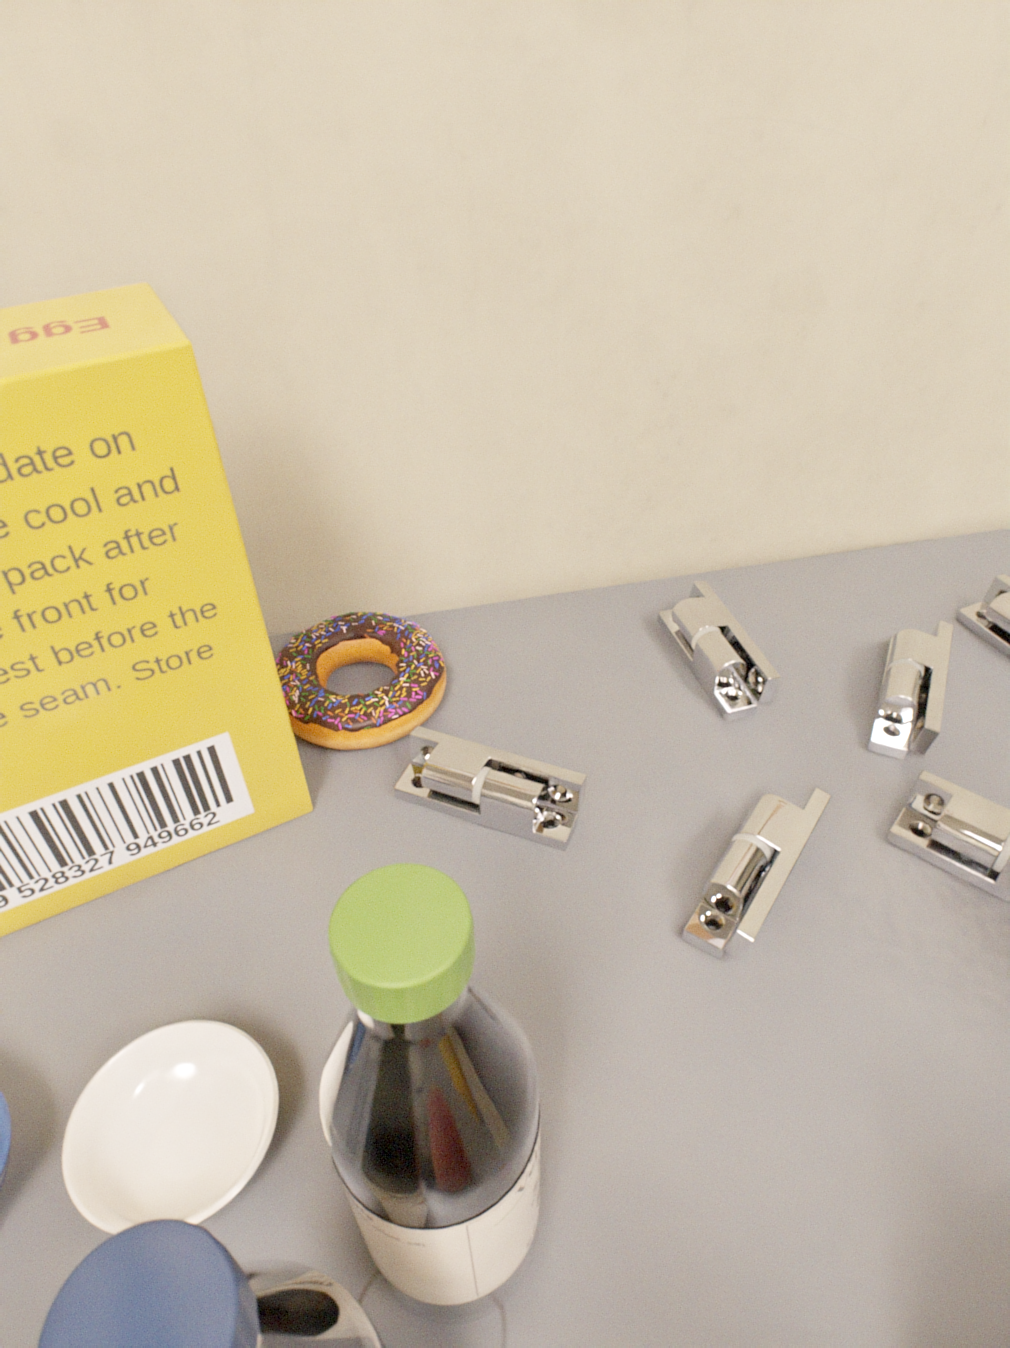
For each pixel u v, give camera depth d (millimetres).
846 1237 337
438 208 458
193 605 379
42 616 350
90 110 401
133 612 368
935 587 628
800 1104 373
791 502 630
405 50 411
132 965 426
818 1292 325
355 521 567
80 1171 337
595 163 459
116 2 379
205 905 450
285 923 441
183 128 413
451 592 620
